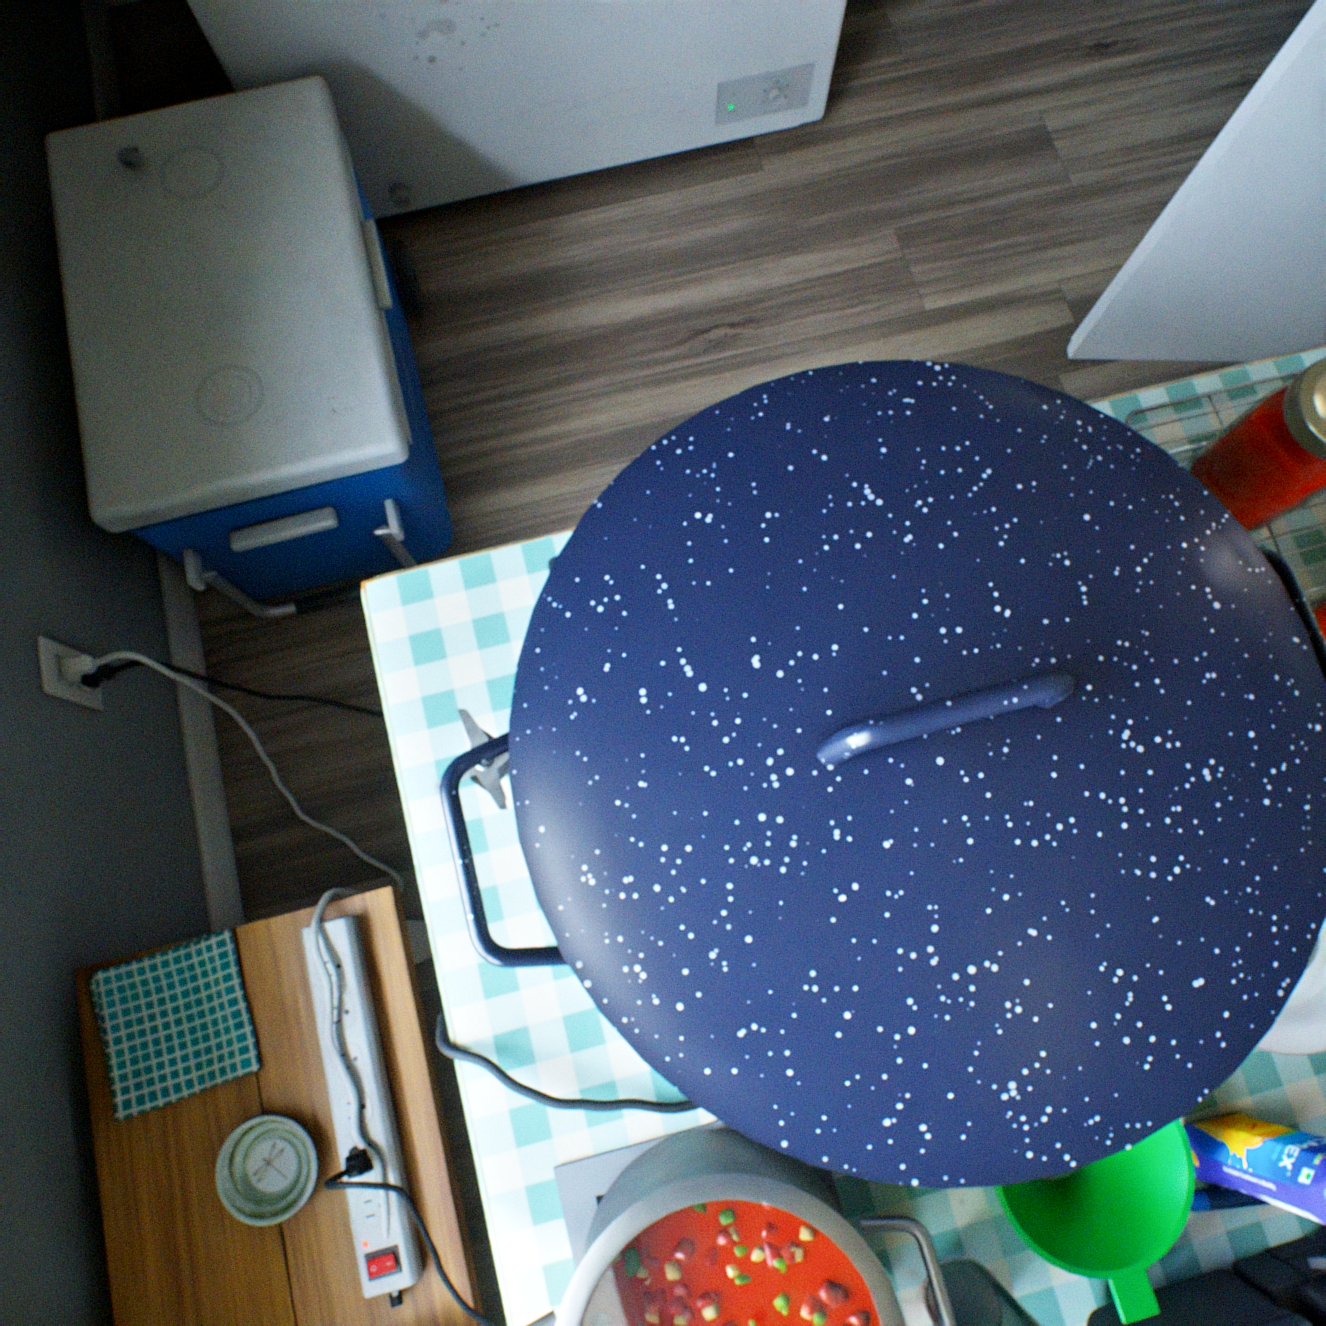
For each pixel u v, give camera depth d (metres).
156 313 1.169
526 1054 0.645
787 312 1.636
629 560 0.394
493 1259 1.281
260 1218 0.867
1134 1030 0.347
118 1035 0.914
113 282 1.180
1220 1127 0.601
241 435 1.128
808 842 0.360
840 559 0.388
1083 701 0.373
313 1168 0.874
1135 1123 0.349
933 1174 0.346
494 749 0.422
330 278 1.181
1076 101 1.745
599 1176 0.622
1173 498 0.405
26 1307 0.806
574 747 0.376
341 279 1.180
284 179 1.217
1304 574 0.729
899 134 1.727
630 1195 0.545
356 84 1.383
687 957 0.354
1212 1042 0.354
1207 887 0.359
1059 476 0.400
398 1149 0.890
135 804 1.195
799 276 1.653
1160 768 0.368
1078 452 0.405
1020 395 0.421
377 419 1.133
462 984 0.656
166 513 1.130
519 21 1.354
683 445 0.415
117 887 1.107
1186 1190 0.563
